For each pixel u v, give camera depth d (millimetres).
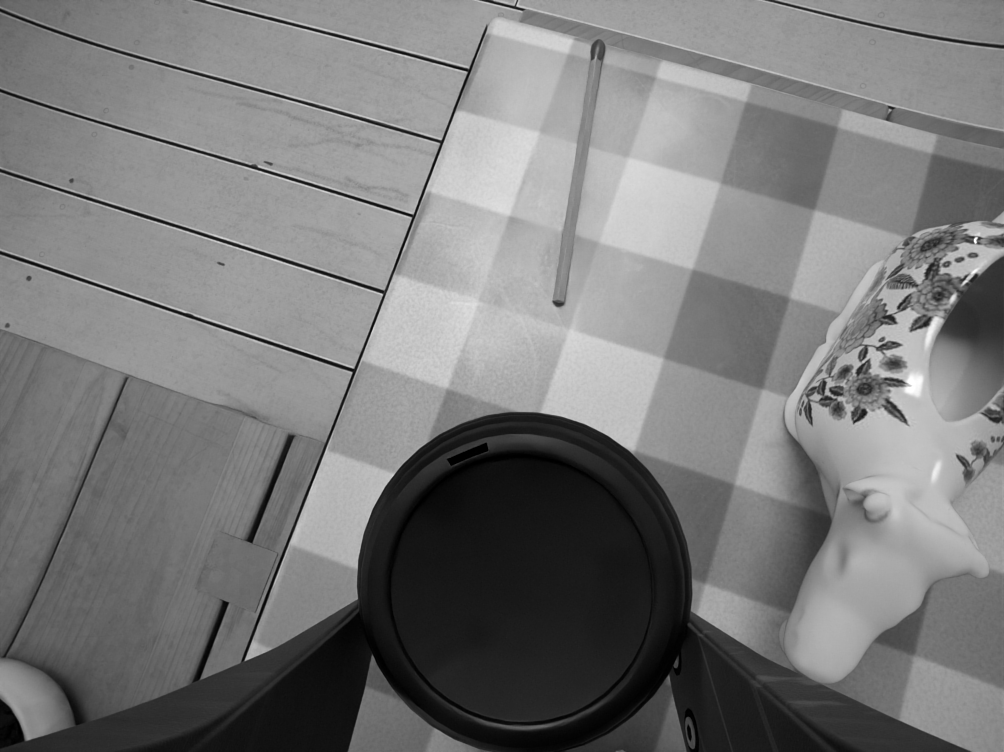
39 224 1085
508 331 234
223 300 1042
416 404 232
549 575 118
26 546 538
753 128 240
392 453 229
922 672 207
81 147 1103
